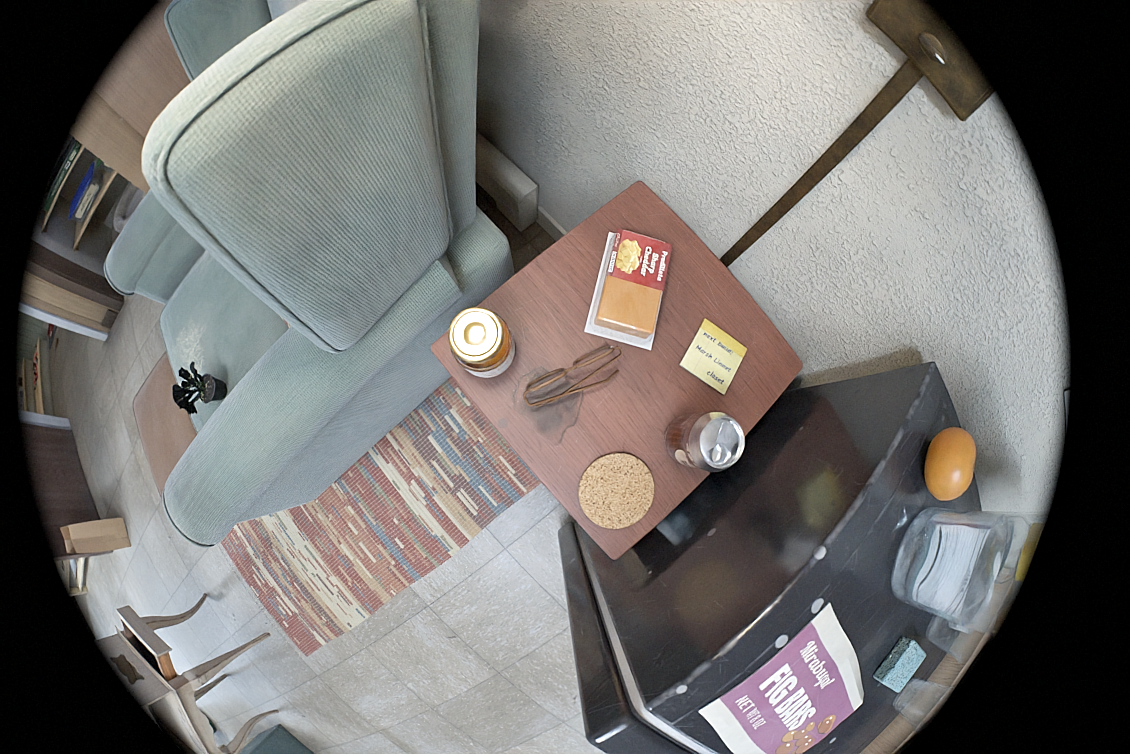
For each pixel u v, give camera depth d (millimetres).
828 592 249
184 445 765
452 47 277
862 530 256
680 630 312
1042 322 120
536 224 1185
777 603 250
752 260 540
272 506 674
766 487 421
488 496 1070
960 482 201
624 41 401
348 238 324
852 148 261
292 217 247
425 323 556
